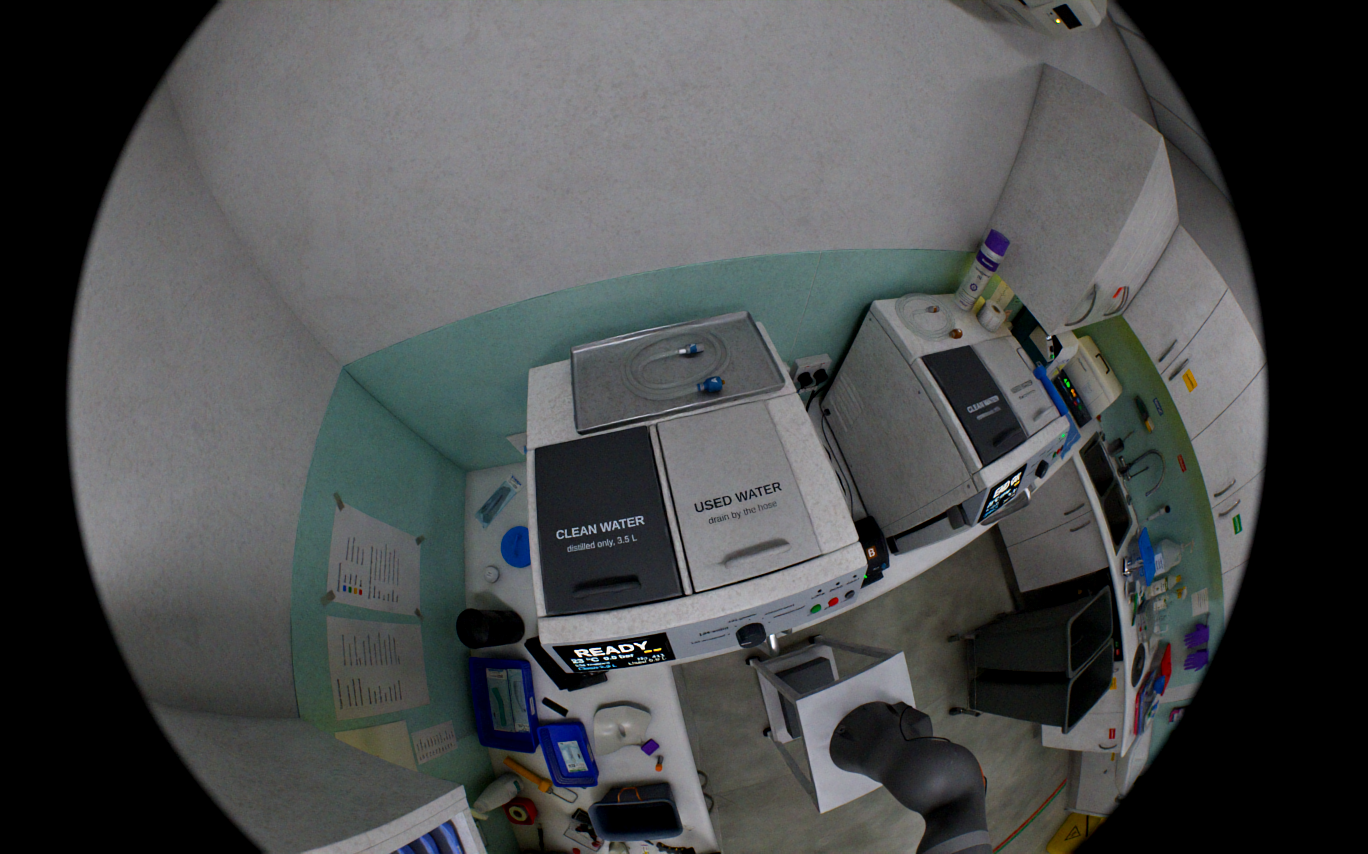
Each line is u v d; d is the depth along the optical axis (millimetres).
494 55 232
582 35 242
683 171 438
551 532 450
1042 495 1048
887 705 581
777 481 471
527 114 315
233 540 187
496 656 720
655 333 639
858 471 891
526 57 248
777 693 1088
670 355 608
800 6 219
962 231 580
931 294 762
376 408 646
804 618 423
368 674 351
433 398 710
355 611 403
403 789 119
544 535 448
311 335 443
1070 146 207
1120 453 699
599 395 571
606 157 397
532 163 377
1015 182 411
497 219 432
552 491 485
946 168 436
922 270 679
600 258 541
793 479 470
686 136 391
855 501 911
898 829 530
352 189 292
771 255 596
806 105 356
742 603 389
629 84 313
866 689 633
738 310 705
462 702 574
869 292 723
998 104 277
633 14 229
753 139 404
